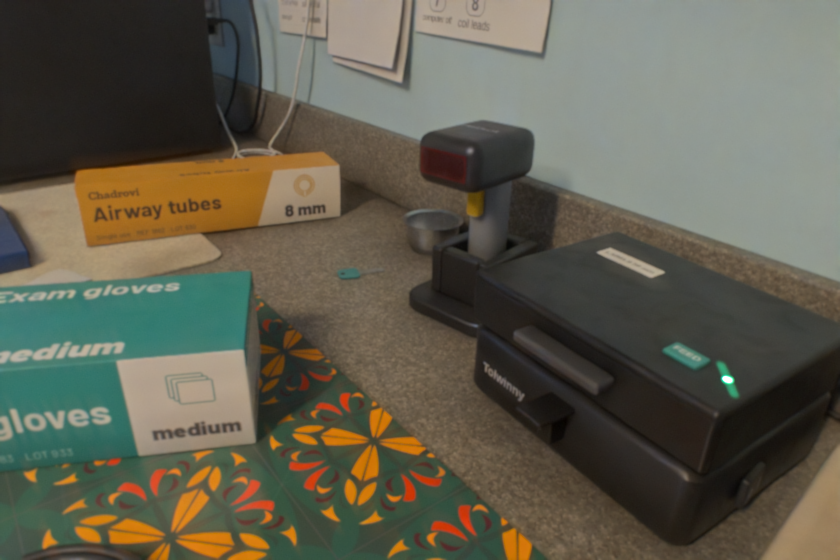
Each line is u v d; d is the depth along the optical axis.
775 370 0.323
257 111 1.110
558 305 0.383
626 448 0.344
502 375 0.429
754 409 0.313
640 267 0.437
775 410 0.332
